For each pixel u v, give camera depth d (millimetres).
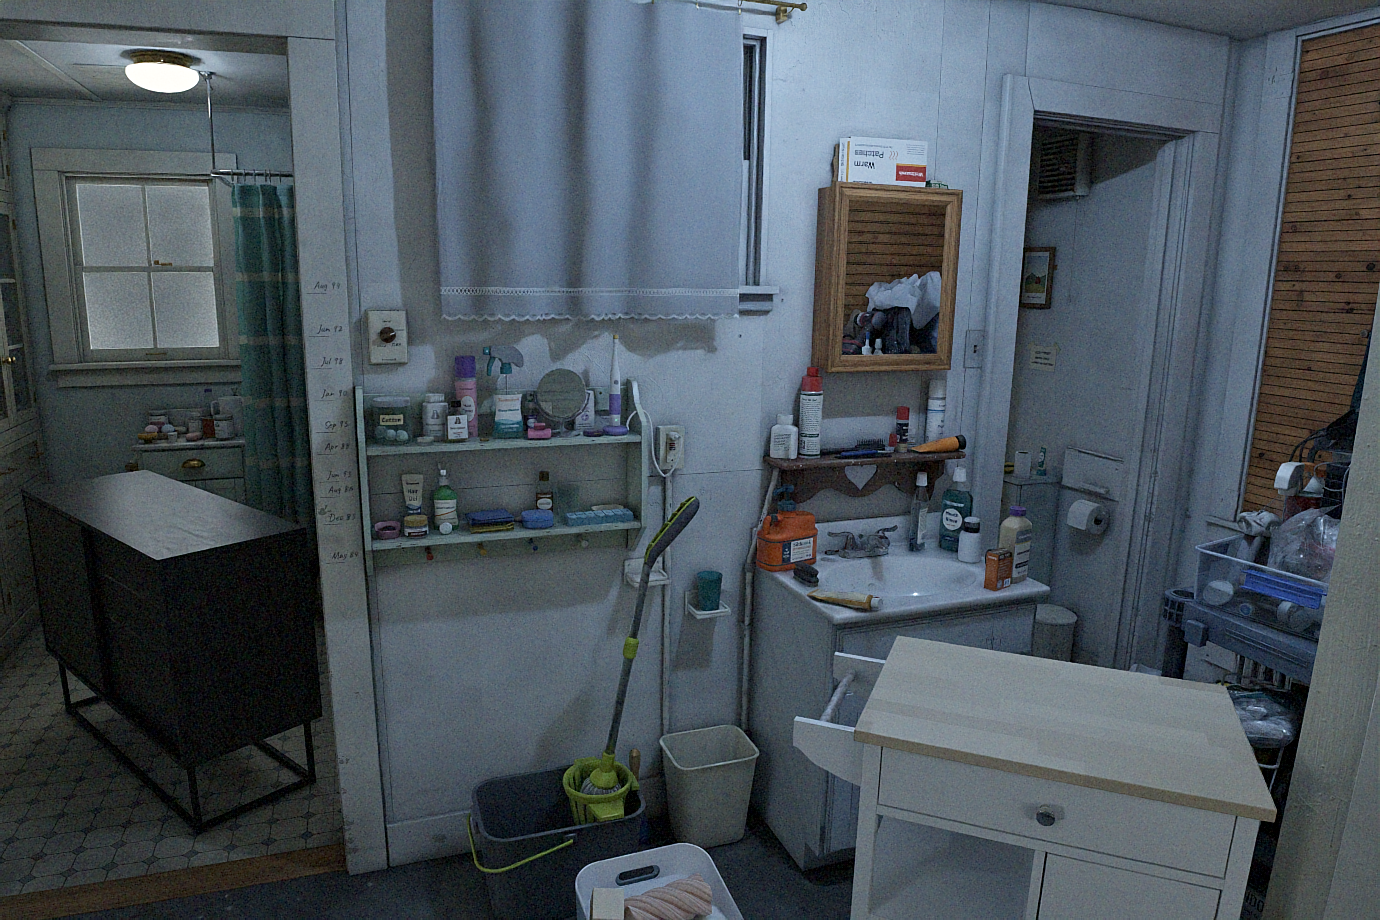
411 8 1942
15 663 3483
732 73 2148
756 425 2450
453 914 2159
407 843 2332
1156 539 3059
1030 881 1305
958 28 2415
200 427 4165
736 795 2417
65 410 4160
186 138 4106
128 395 4244
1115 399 3273
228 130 4160
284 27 1846
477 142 1980
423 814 2347
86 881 2220
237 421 4188
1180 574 3144
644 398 2322
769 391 2443
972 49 2443
